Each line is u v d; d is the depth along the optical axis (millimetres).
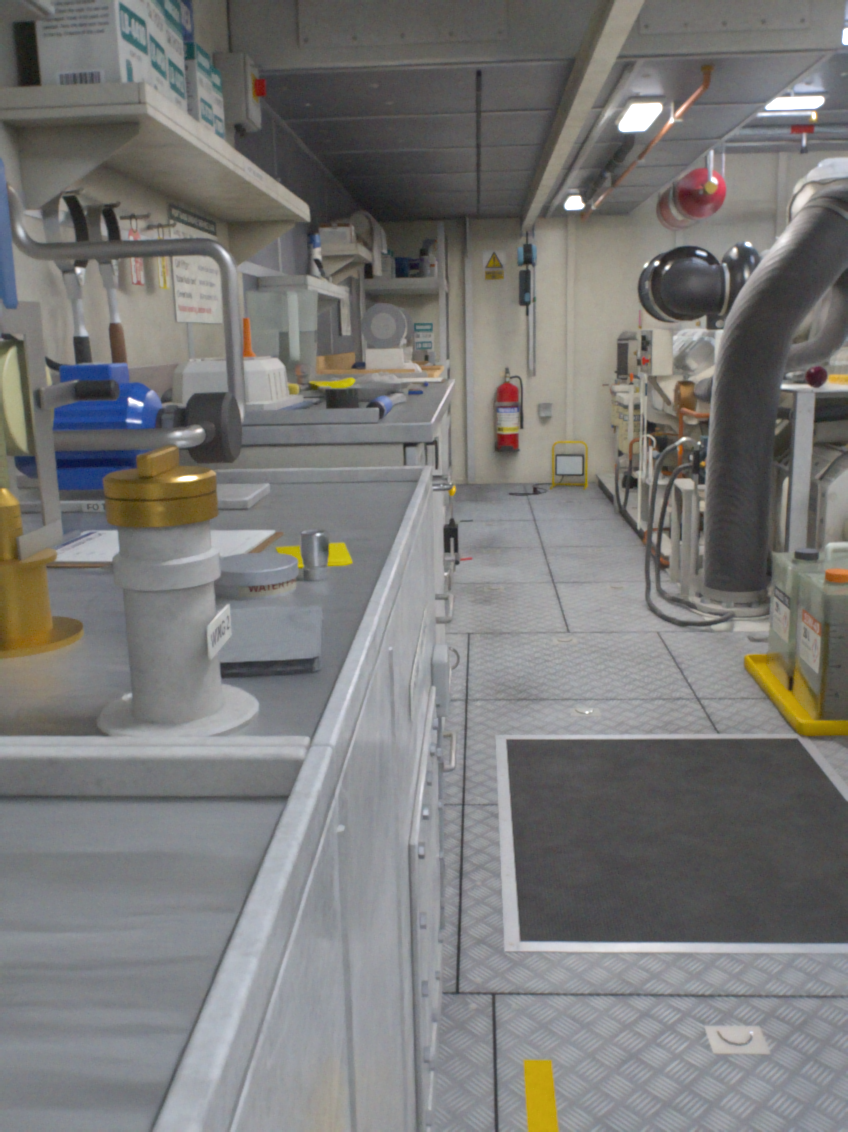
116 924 363
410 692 945
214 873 397
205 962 340
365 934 579
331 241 4239
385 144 4002
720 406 3477
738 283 4196
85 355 1656
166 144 1683
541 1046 1463
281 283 3180
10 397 692
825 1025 1490
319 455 1520
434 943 1203
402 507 1238
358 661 585
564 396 6865
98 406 1249
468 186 5190
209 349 2607
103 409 1244
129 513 512
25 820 444
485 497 6427
